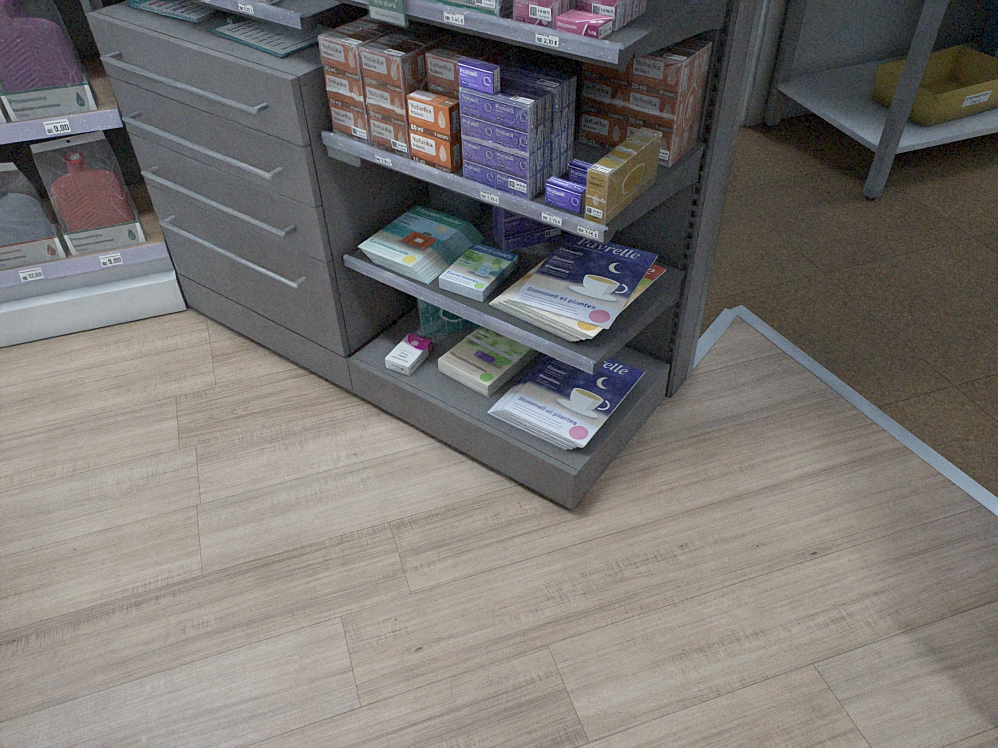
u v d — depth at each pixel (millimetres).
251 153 1661
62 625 1546
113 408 1982
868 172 2735
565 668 1449
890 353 2055
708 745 1345
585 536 1660
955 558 1602
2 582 1621
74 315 2168
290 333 1989
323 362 1970
